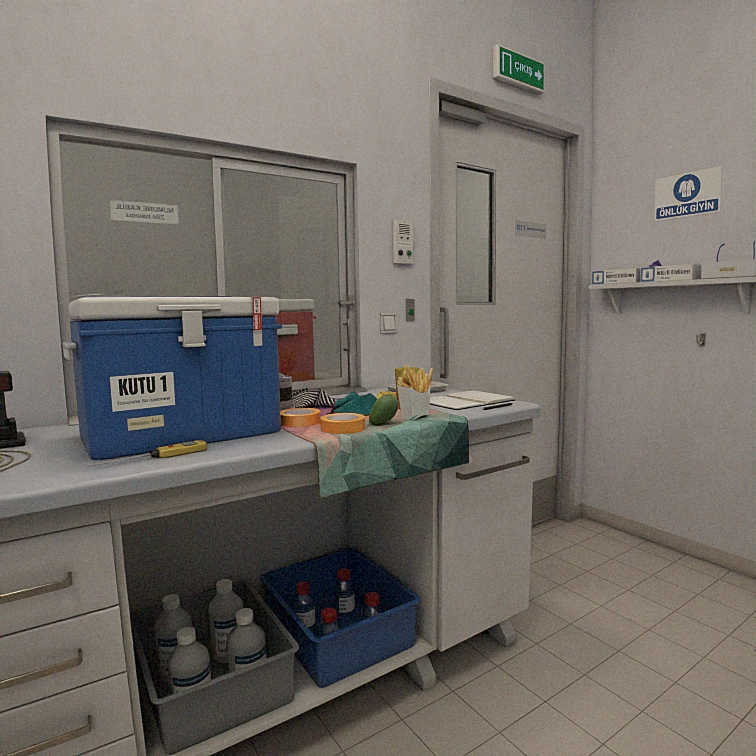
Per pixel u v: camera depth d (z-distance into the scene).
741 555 2.193
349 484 1.225
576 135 2.576
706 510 2.310
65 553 0.931
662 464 2.474
